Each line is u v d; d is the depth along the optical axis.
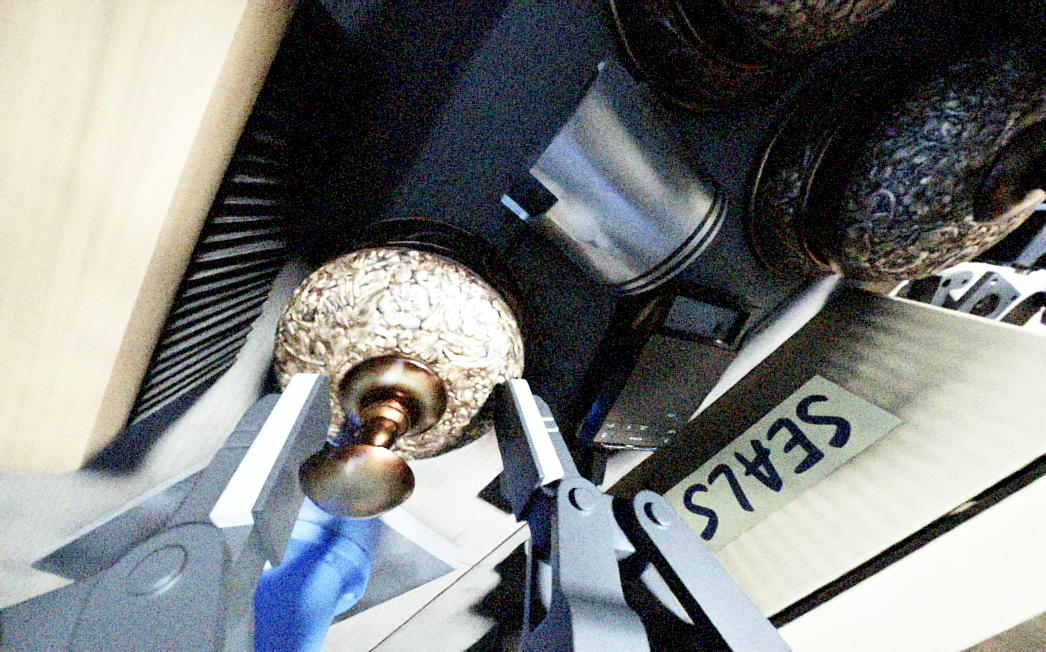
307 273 0.125
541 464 0.067
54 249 0.055
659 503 0.064
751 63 0.096
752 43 0.082
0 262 0.055
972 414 0.116
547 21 0.102
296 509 0.060
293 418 0.059
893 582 0.113
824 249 0.122
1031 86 0.081
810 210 0.130
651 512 0.062
